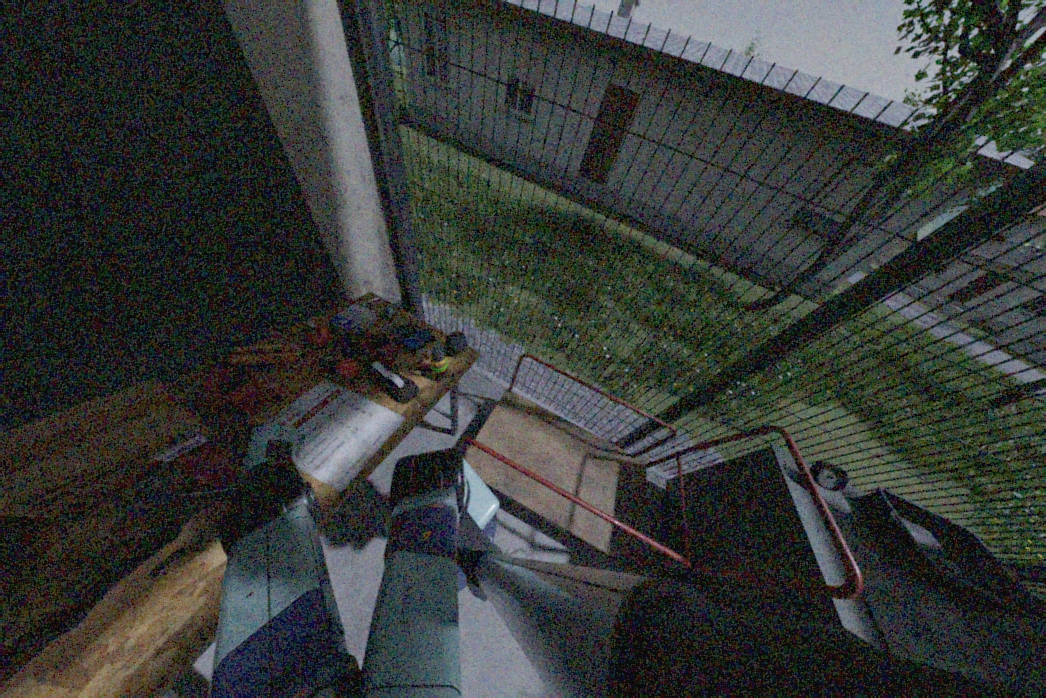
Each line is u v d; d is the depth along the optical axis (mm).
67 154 424
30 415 512
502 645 911
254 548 234
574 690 78
